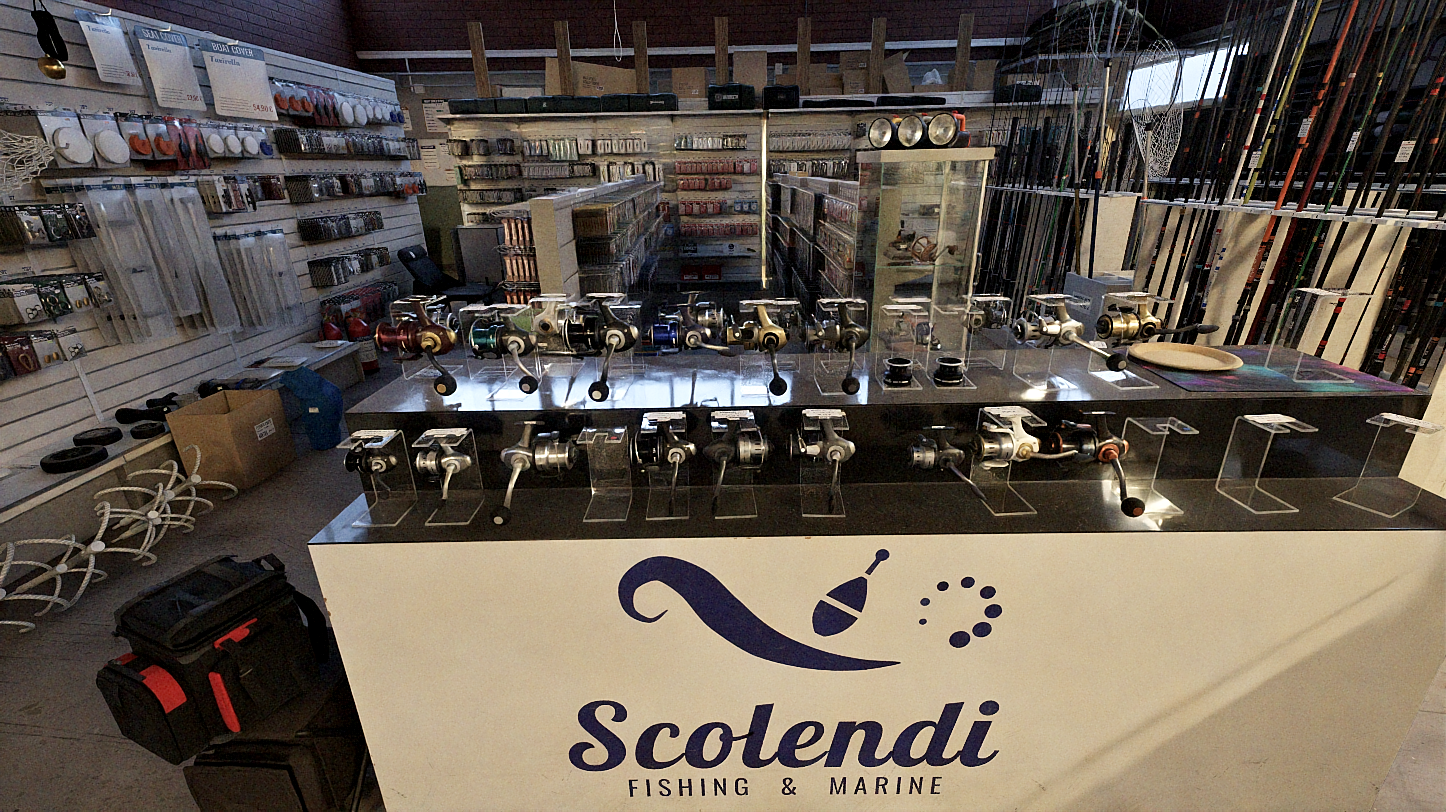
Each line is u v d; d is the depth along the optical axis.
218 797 1.412
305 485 3.215
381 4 8.500
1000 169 5.537
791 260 5.184
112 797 1.647
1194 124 3.285
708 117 7.339
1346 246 2.582
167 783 1.677
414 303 1.380
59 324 3.063
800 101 7.277
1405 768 1.657
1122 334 1.367
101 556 2.665
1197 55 7.293
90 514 2.799
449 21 8.564
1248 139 3.152
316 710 1.434
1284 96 2.966
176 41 3.566
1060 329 1.371
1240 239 3.114
